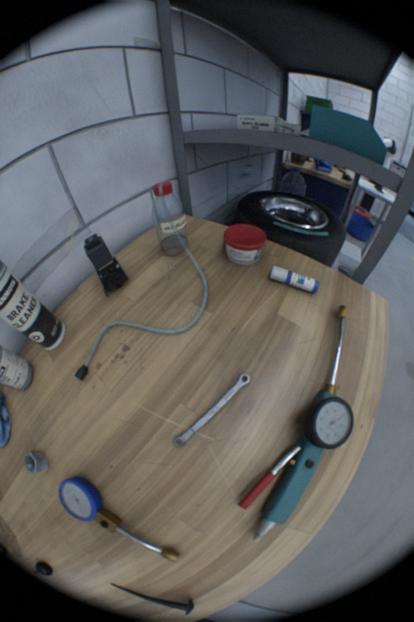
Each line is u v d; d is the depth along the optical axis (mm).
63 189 227
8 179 126
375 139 153
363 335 240
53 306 322
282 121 326
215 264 352
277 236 498
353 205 958
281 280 306
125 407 207
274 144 247
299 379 216
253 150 666
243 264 348
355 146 197
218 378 228
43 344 240
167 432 189
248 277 328
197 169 494
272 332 261
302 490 113
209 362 241
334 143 224
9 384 173
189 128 359
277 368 229
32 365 238
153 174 378
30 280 251
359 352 225
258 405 203
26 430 164
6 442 134
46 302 303
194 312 290
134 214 404
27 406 190
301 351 239
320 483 127
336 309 275
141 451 173
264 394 210
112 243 395
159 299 310
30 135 110
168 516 119
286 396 205
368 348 226
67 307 315
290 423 184
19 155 118
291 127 421
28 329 202
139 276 347
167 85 208
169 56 132
